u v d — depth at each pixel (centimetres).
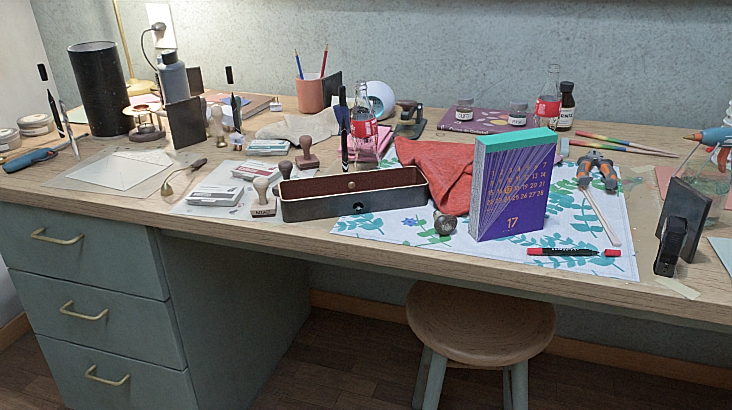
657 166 103.4
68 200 98.4
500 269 76.3
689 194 74.3
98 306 113.8
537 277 75.0
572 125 124.4
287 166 93.7
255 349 146.5
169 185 98.0
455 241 82.2
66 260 109.7
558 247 80.1
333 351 166.6
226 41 149.3
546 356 162.8
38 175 106.9
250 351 143.8
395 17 131.6
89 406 135.3
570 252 77.6
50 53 171.0
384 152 112.9
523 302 113.0
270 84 151.3
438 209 91.0
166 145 119.3
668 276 73.2
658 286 71.7
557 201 92.5
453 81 134.6
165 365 116.3
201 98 118.7
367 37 136.2
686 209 75.2
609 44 119.7
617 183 97.9
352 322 178.1
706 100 118.9
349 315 181.2
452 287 118.0
